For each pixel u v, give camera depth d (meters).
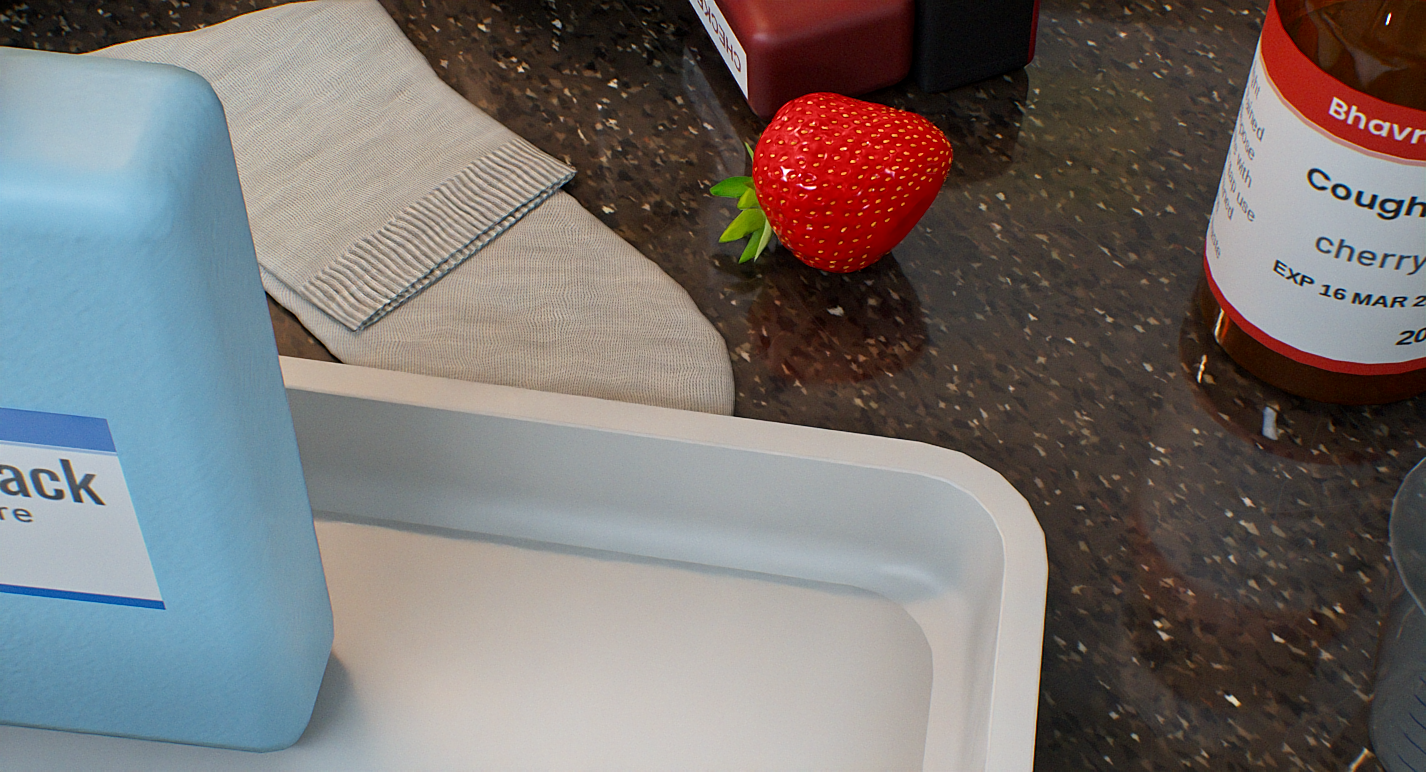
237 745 0.401
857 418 0.466
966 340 0.480
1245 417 0.466
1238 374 0.474
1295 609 0.435
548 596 0.433
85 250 0.303
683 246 0.499
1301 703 0.421
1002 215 0.505
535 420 0.429
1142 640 0.430
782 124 0.474
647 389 0.468
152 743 0.412
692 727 0.414
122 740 0.413
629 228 0.502
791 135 0.469
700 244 0.499
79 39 0.543
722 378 0.470
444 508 0.446
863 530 0.434
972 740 0.399
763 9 0.506
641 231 0.502
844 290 0.490
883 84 0.525
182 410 0.328
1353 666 0.426
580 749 0.411
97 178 0.299
